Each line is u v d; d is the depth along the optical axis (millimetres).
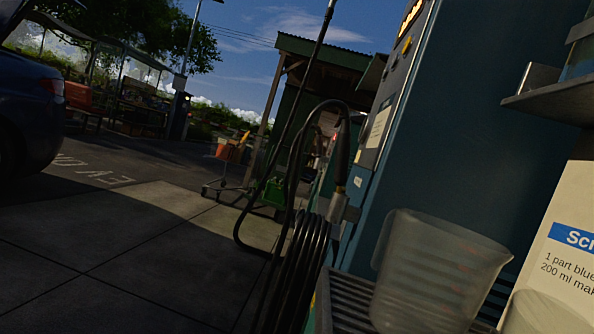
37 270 1348
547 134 395
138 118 6549
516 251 412
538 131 397
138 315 1267
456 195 419
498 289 416
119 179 3089
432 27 409
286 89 5320
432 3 430
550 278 337
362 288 394
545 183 400
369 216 440
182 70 7551
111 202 2410
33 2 1776
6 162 1749
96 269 1489
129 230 2021
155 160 4649
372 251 443
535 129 397
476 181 414
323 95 5227
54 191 2272
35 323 1071
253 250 2276
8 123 1755
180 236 2179
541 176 400
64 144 3839
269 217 3440
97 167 3272
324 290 345
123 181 3060
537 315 339
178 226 2351
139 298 1375
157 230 2159
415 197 428
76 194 2346
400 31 649
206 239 2271
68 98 4803
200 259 1928
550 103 316
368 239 443
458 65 406
